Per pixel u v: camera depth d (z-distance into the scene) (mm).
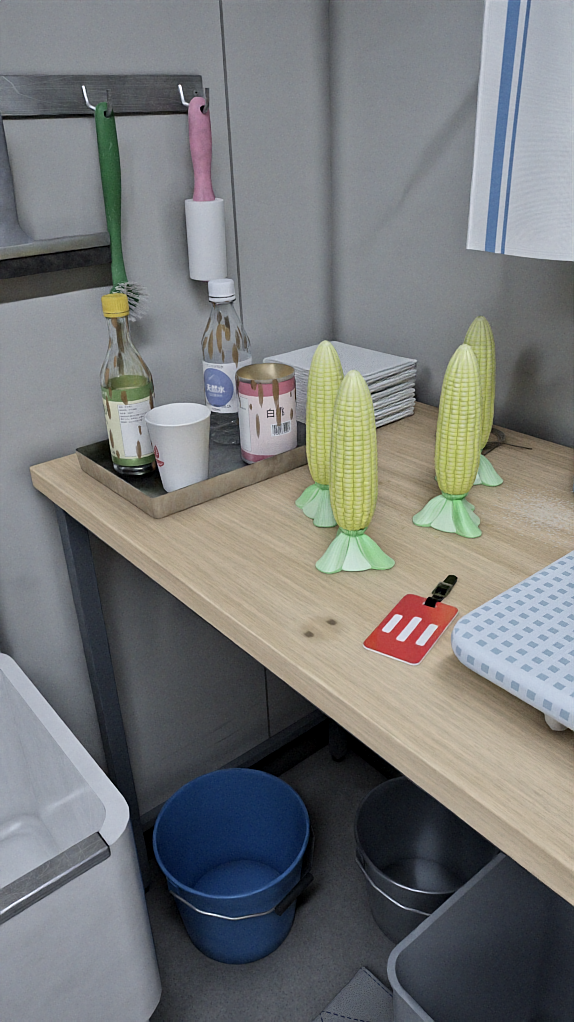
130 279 1025
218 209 1000
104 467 984
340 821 1505
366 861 1199
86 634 1108
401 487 895
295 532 807
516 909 963
